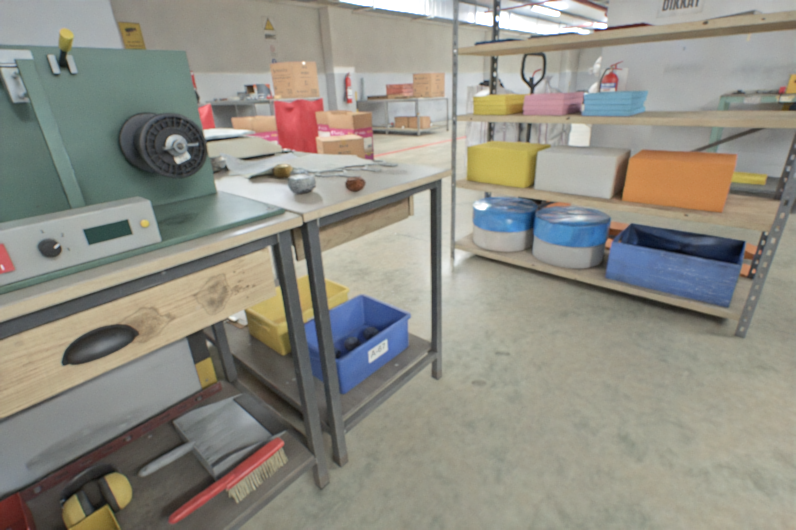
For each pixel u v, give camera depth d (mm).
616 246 1946
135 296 648
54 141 601
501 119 2075
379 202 1050
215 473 991
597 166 1918
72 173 626
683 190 1725
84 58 748
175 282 691
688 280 1791
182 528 898
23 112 703
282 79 6313
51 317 569
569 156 1987
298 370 966
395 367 1386
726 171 1614
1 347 537
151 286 662
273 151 1614
